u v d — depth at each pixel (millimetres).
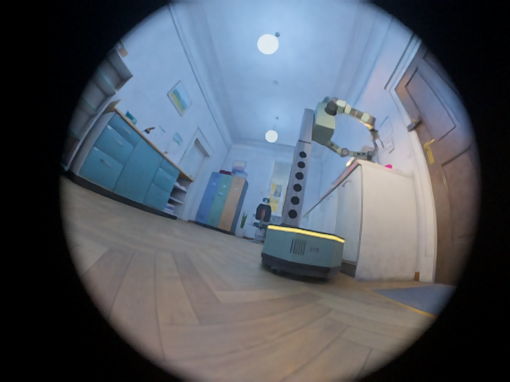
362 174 993
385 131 1483
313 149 4770
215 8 1328
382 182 957
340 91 2581
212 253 765
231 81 2939
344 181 1299
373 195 923
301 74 2477
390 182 954
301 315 268
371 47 1491
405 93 1037
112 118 908
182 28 1553
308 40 1774
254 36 1864
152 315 128
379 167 1004
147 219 1059
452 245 463
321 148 4605
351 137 2687
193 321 160
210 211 4129
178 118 2570
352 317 257
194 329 142
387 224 841
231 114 4045
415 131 952
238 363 101
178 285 260
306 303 346
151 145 1560
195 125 3201
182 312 171
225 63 2483
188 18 1440
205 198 4284
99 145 847
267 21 1564
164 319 134
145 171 1559
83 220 263
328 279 666
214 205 4197
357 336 172
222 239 1856
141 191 1542
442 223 588
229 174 4721
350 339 165
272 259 689
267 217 3618
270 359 117
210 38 1906
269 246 743
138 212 1229
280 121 3944
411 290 433
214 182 4470
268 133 3466
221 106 3784
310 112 1194
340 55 1864
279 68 2453
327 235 665
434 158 728
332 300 384
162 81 1823
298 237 660
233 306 255
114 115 919
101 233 281
